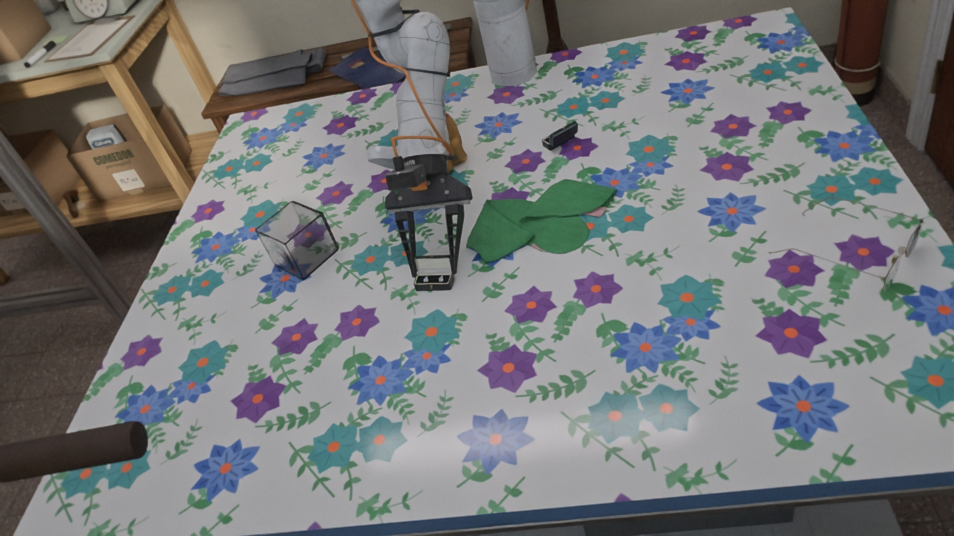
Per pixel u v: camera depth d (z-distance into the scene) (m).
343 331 1.034
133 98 2.198
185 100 2.790
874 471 0.723
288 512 0.836
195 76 2.630
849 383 0.799
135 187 2.576
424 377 0.939
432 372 0.942
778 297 0.908
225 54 2.656
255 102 2.393
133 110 2.226
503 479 0.807
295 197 1.313
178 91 2.765
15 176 1.923
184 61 2.591
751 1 2.462
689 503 0.758
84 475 0.944
